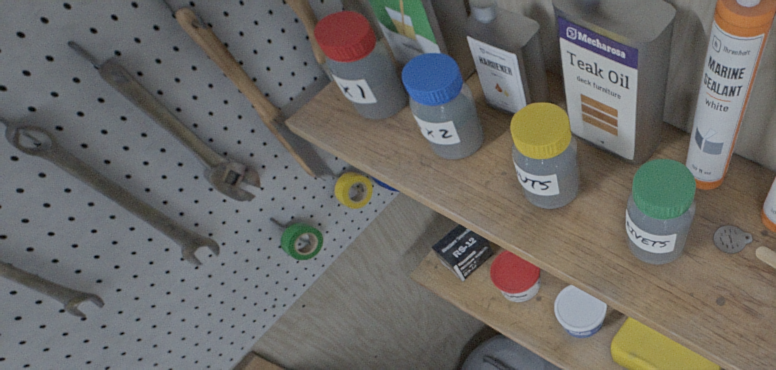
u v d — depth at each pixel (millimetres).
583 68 516
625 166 605
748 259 555
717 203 584
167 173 650
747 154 609
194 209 698
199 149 630
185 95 626
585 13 466
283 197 806
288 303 919
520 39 539
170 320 746
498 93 611
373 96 598
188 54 610
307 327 1021
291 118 632
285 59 706
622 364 918
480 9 525
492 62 568
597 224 571
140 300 697
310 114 635
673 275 546
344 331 1126
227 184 675
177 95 619
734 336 518
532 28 547
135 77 579
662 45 478
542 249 558
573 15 467
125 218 635
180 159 655
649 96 516
